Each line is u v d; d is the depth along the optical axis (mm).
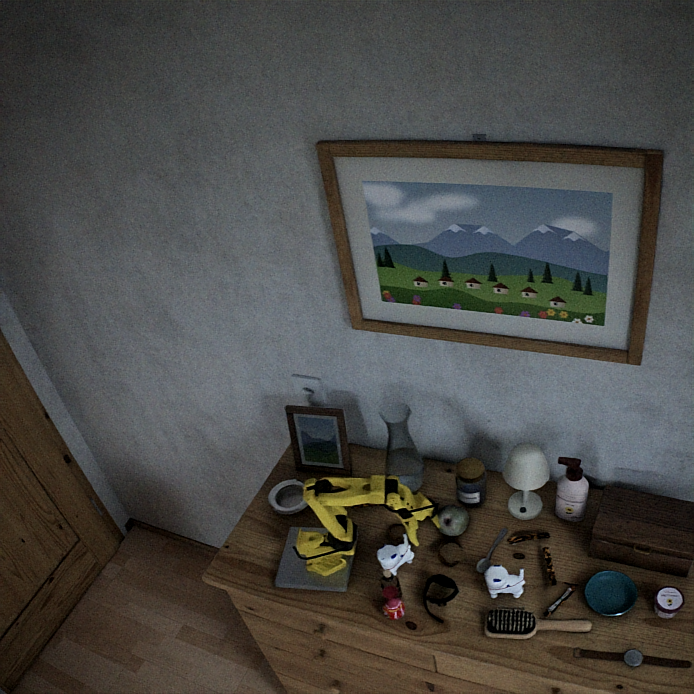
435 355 1442
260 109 1220
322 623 1408
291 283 1478
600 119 980
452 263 1256
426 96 1076
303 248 1399
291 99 1181
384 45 1045
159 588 2465
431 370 1475
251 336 1647
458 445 1596
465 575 1358
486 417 1498
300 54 1114
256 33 1118
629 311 1161
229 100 1233
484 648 1212
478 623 1260
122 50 1248
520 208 1125
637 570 1285
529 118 1029
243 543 1518
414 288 1331
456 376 1456
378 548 1452
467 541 1429
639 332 1168
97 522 2513
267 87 1183
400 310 1382
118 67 1279
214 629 2285
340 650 1476
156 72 1253
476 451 1584
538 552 1372
